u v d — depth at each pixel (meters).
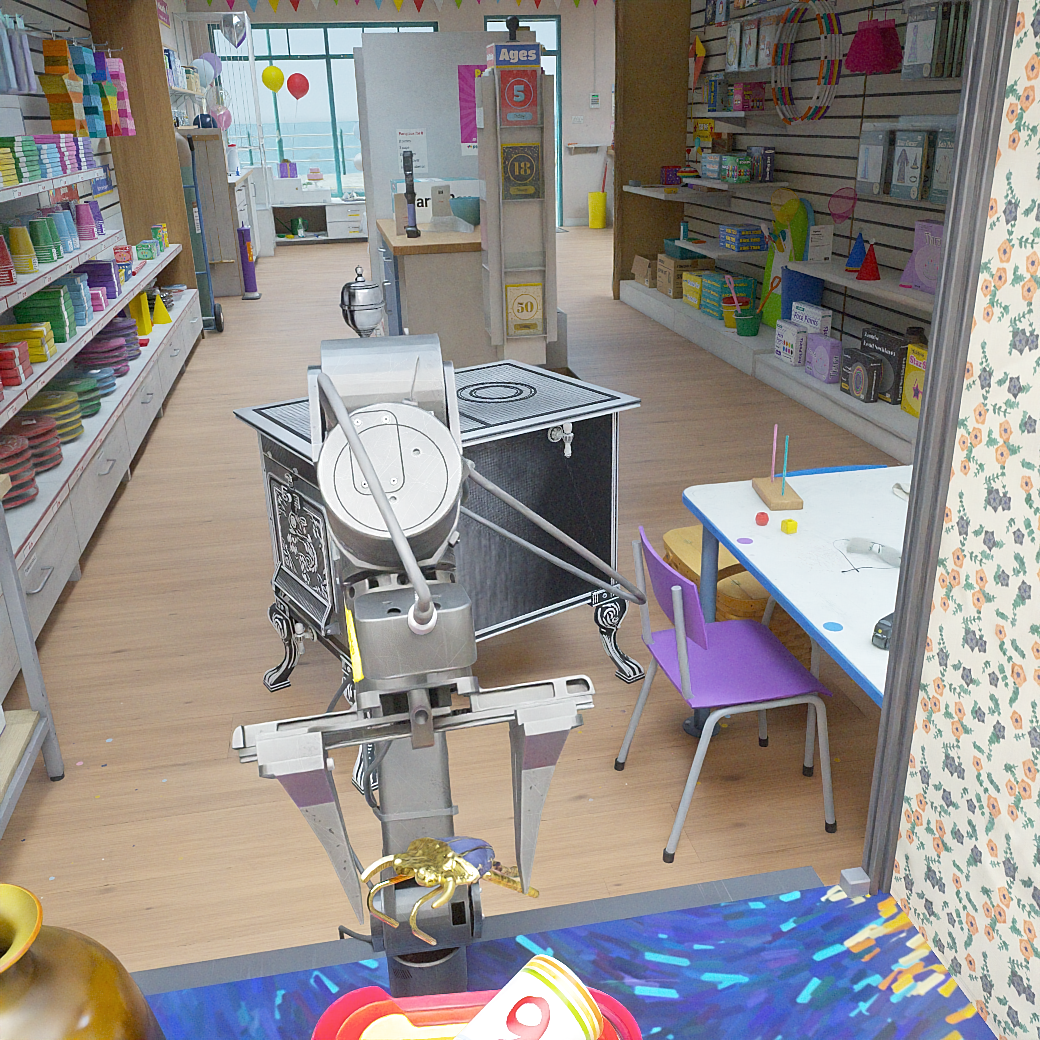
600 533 2.447
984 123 0.643
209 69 10.371
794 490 2.122
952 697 0.755
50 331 3.481
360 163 10.670
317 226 12.566
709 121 7.074
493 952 0.827
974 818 0.741
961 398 0.709
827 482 2.223
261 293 8.579
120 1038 0.546
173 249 6.352
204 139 8.091
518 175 3.489
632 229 7.735
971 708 0.732
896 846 0.857
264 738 0.451
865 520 2.014
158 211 6.552
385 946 0.704
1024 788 0.680
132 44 6.179
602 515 2.433
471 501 2.193
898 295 4.289
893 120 4.839
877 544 1.903
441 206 4.738
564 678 0.493
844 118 5.282
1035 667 0.657
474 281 4.143
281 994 0.792
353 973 0.810
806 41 5.604
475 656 0.405
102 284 4.558
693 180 6.448
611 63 12.520
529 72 3.386
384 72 4.891
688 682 1.881
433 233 4.412
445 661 0.398
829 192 5.513
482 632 2.318
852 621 1.621
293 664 2.588
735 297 5.753
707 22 6.617
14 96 4.404
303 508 2.192
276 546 2.414
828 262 5.204
